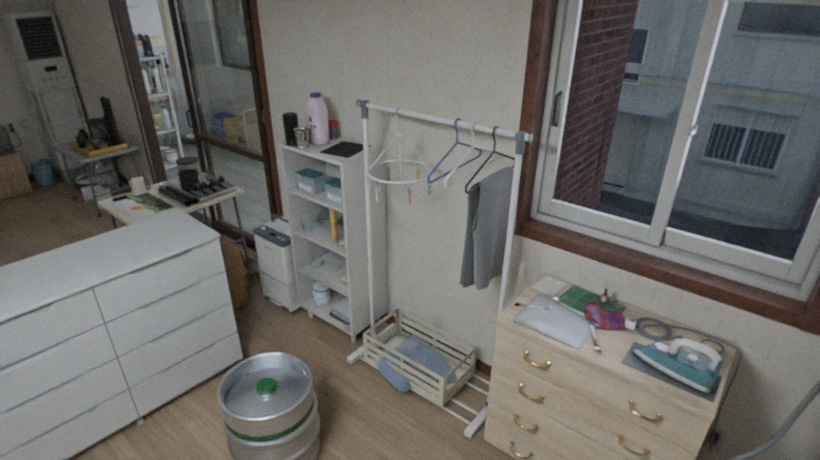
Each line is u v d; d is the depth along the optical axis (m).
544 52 1.954
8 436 2.008
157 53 5.857
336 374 2.810
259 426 2.002
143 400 2.434
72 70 5.212
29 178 5.418
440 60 2.243
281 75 3.005
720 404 1.984
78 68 5.081
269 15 2.876
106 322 2.177
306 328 3.174
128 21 4.198
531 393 2.034
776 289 1.785
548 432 2.052
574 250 2.152
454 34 2.149
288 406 2.136
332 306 3.082
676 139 1.835
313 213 3.058
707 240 1.929
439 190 2.531
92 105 5.199
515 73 2.035
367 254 2.817
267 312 3.324
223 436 2.427
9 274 2.118
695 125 1.816
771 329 1.759
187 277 2.403
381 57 2.456
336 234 2.826
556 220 2.269
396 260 2.947
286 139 2.668
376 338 2.881
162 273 2.298
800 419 1.804
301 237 3.039
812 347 1.694
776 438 1.611
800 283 1.771
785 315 1.707
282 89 3.048
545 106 2.098
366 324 3.020
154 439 2.407
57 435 2.163
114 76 4.574
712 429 2.035
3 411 1.965
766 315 1.748
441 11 2.148
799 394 1.776
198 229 2.497
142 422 2.492
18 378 1.969
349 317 2.982
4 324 1.876
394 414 2.554
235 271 3.211
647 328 1.924
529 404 2.064
